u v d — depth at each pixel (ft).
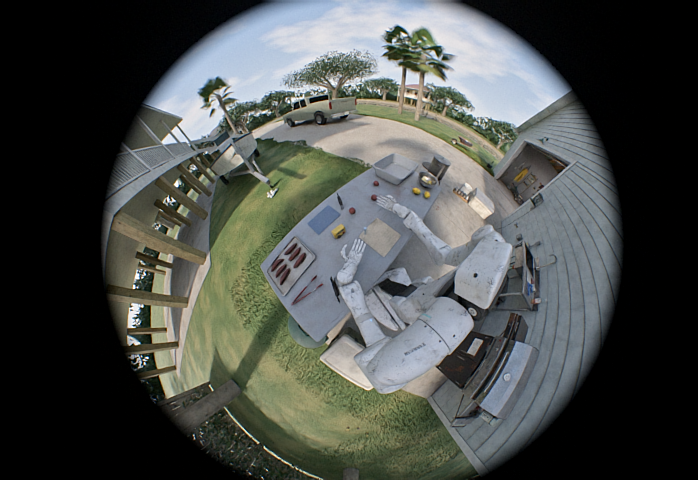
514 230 4.081
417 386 2.619
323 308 2.178
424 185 3.217
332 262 2.538
